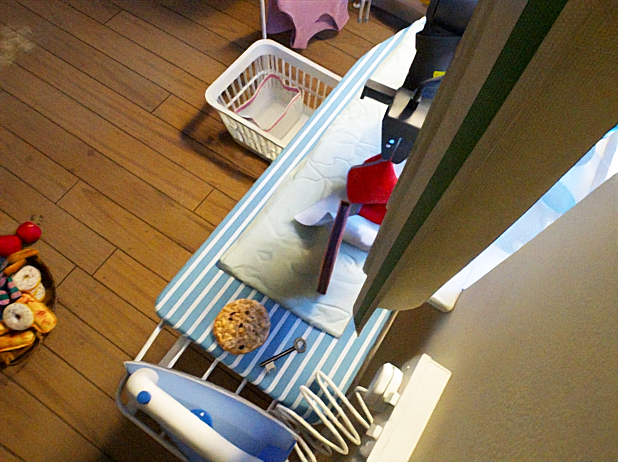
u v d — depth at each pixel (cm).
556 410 22.5
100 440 135.6
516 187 21.9
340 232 59.9
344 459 76.8
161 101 190.3
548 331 29.1
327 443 63.8
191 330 67.9
